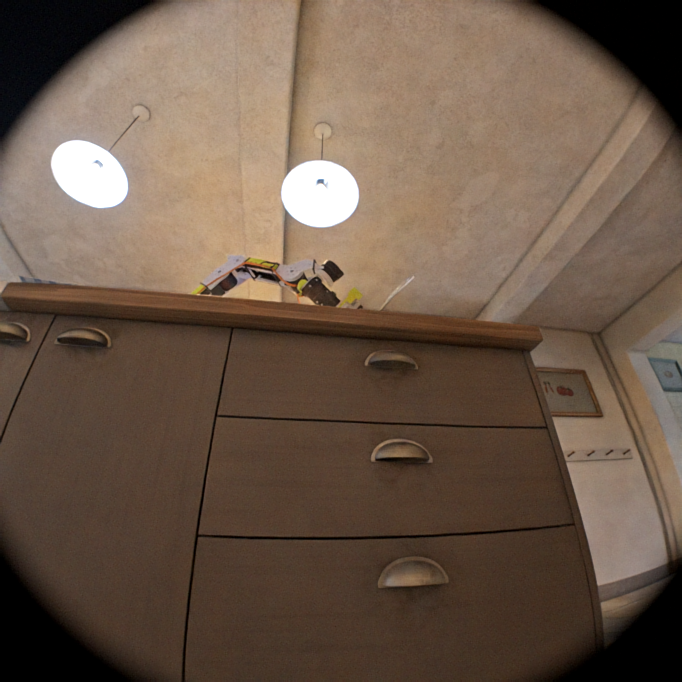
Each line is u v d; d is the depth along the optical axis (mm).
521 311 3139
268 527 473
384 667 398
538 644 432
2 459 445
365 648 408
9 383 509
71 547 408
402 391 632
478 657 417
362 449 559
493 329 703
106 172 1474
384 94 1772
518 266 2865
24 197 2141
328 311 655
